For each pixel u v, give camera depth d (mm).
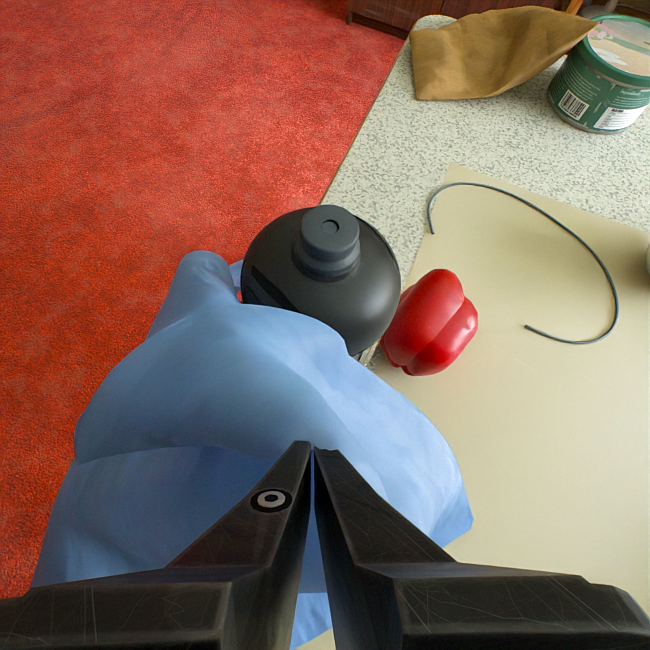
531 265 457
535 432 378
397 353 350
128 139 1451
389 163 501
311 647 296
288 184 1433
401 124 532
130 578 51
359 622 64
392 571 54
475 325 349
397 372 389
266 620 64
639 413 395
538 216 488
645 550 344
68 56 1595
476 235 467
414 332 337
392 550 69
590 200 508
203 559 67
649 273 455
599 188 518
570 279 454
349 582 70
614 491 362
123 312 1180
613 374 410
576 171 527
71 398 1067
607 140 557
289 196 1411
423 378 389
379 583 52
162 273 1243
